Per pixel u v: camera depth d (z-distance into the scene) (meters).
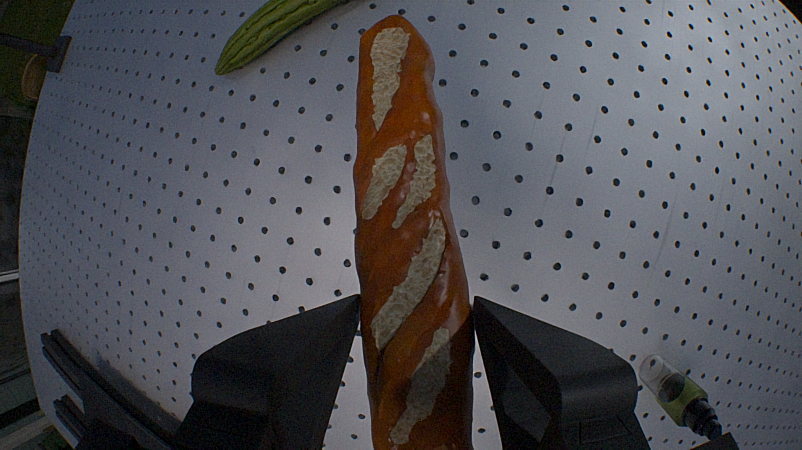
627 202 0.255
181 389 0.324
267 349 0.080
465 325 0.126
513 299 0.272
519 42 0.259
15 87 1.311
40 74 1.206
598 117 0.255
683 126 0.243
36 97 1.179
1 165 0.548
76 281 0.343
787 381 0.227
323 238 0.289
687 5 0.230
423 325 0.122
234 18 0.289
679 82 0.240
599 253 0.261
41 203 0.353
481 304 0.129
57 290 0.355
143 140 0.311
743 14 0.216
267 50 0.286
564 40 0.254
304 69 0.283
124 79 0.313
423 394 0.117
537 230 0.267
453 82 0.268
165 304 0.318
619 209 0.257
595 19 0.249
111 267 0.328
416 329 0.122
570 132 0.259
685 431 0.254
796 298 0.225
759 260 0.235
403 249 0.132
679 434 0.255
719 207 0.242
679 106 0.242
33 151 0.354
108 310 0.335
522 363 0.087
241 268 0.301
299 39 0.282
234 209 0.299
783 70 0.211
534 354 0.081
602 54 0.250
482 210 0.272
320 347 0.098
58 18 1.190
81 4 0.328
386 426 0.115
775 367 0.232
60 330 0.362
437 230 0.134
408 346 0.121
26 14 1.316
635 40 0.244
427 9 0.267
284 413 0.098
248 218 0.297
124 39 0.312
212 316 0.309
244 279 0.301
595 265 0.262
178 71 0.301
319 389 0.106
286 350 0.081
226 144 0.296
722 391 0.246
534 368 0.079
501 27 0.260
